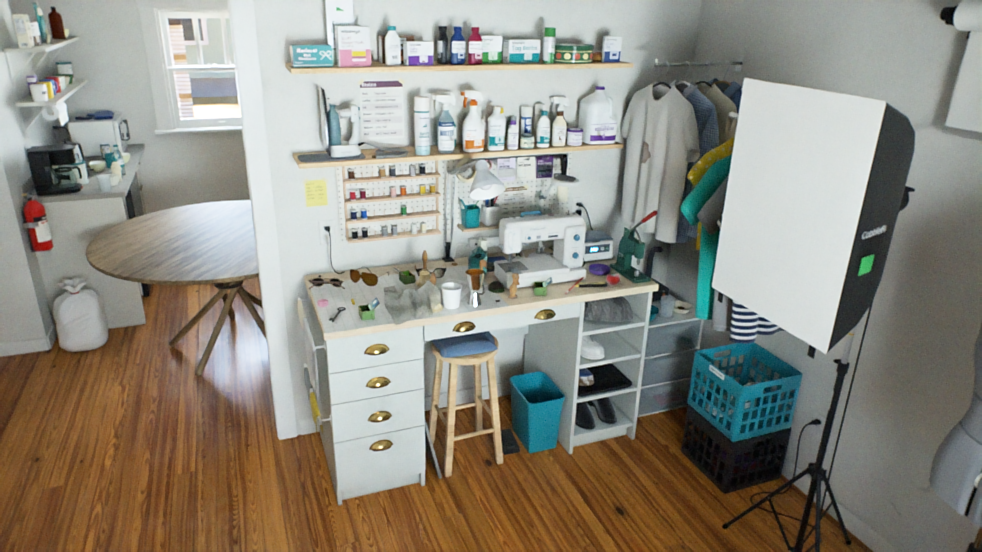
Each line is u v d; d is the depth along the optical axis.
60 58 5.061
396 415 2.840
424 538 2.755
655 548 2.729
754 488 3.077
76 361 4.007
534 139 3.207
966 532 2.370
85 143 4.910
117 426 3.420
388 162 2.825
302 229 3.021
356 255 3.156
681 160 2.957
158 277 3.342
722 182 2.537
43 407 3.562
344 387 2.704
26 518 2.816
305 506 2.913
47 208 4.026
